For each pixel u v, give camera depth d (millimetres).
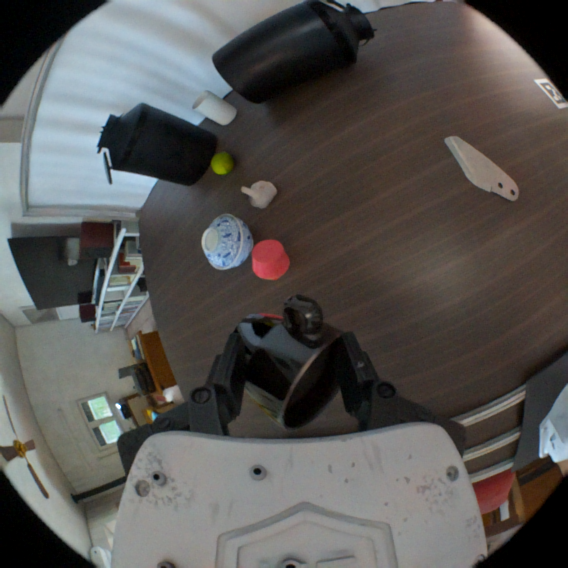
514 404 159
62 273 1237
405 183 268
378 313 314
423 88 199
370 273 316
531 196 134
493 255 200
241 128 435
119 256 1518
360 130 290
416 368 280
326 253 353
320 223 354
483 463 169
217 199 489
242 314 467
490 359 205
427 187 249
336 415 362
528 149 107
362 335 330
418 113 224
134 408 2859
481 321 218
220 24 186
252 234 435
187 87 374
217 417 64
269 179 402
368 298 321
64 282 1366
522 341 167
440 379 256
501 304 196
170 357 705
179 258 599
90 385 2310
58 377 1784
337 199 333
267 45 186
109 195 602
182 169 455
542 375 116
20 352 1190
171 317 659
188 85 368
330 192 338
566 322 97
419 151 243
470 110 161
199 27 174
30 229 664
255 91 300
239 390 97
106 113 285
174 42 190
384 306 308
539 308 146
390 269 298
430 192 248
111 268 1387
